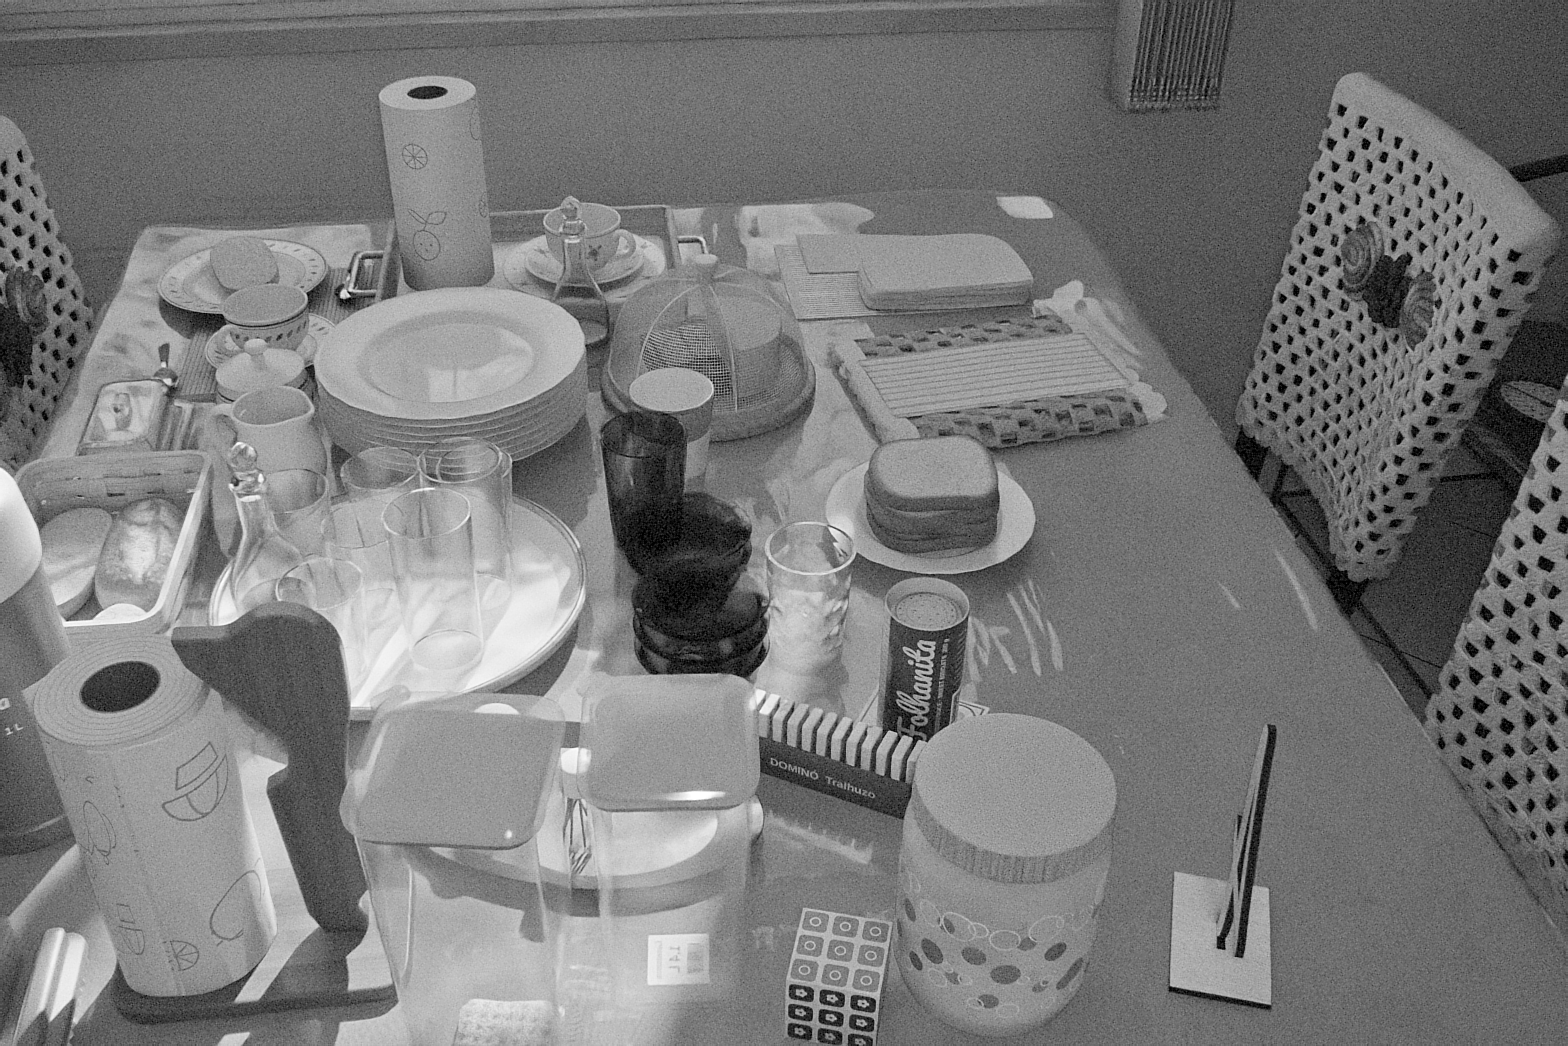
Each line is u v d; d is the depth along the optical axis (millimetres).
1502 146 2328
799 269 1808
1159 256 2361
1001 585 1324
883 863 1066
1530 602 1413
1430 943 1008
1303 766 1145
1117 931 1020
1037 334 1655
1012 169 2242
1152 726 1182
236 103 2029
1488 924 1012
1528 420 2035
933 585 1123
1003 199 1952
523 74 2060
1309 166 2304
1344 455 1873
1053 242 1857
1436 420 1647
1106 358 1611
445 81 1675
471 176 1674
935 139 2198
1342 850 1078
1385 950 1007
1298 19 2163
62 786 850
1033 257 1834
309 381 1484
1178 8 2001
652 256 1781
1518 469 2045
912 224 1904
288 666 858
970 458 1367
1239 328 2459
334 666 863
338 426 1426
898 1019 961
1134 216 2314
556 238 1701
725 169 2181
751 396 1545
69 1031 923
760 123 2148
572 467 1464
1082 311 1722
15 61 1927
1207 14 2013
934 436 1480
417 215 1678
